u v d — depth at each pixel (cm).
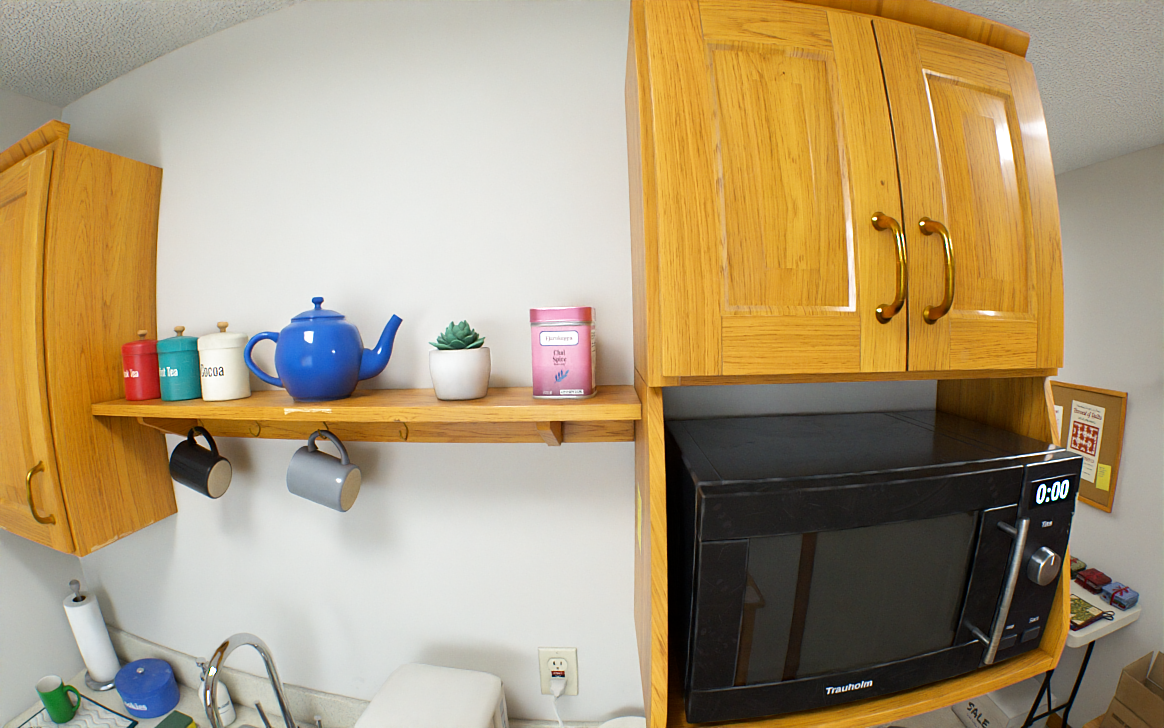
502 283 81.4
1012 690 146.7
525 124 78.8
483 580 86.4
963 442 53.3
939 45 45.1
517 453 83.9
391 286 82.2
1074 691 121.1
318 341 66.4
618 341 81.5
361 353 72.4
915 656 44.7
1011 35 44.2
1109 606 113.2
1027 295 48.3
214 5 69.2
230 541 88.8
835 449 55.6
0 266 53.9
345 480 71.1
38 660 70.2
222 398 70.3
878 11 46.7
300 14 77.9
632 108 60.0
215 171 81.6
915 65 45.7
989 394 64.2
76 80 73.2
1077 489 42.0
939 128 47.1
